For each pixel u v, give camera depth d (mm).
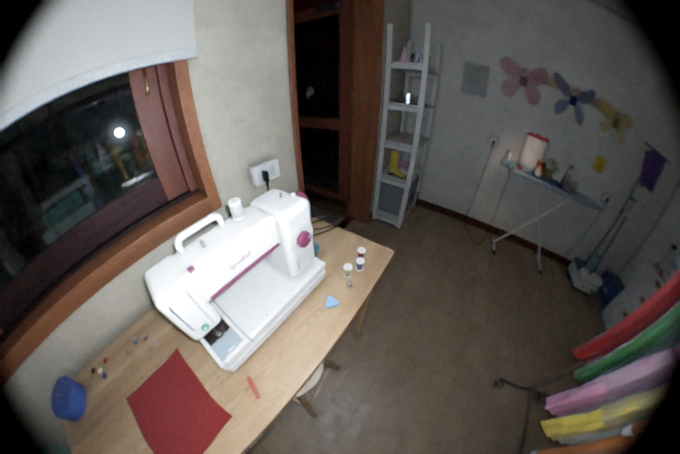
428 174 2120
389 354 1060
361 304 557
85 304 292
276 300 483
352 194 2010
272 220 405
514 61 978
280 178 870
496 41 968
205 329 313
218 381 361
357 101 1444
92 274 306
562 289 1219
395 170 1799
